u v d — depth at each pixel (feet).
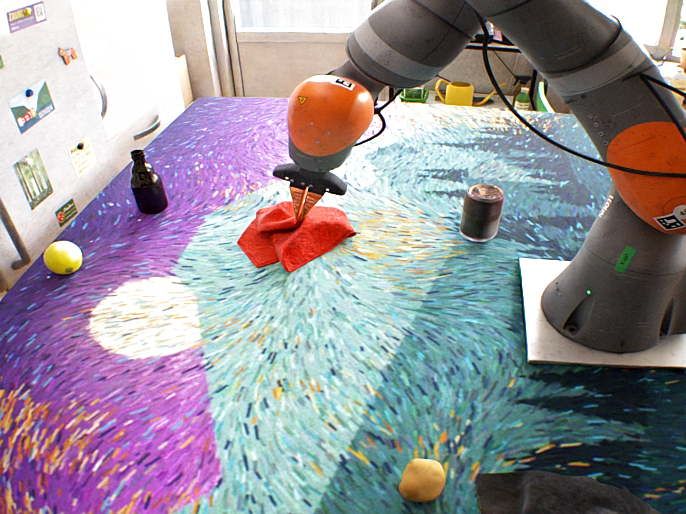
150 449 2.549
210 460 2.507
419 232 4.008
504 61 8.736
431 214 4.196
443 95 8.794
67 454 2.496
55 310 3.366
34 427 2.620
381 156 4.964
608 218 2.824
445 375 2.935
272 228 3.819
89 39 4.714
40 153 4.145
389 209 4.257
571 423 2.636
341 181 3.444
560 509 2.130
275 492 2.367
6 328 3.223
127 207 4.343
